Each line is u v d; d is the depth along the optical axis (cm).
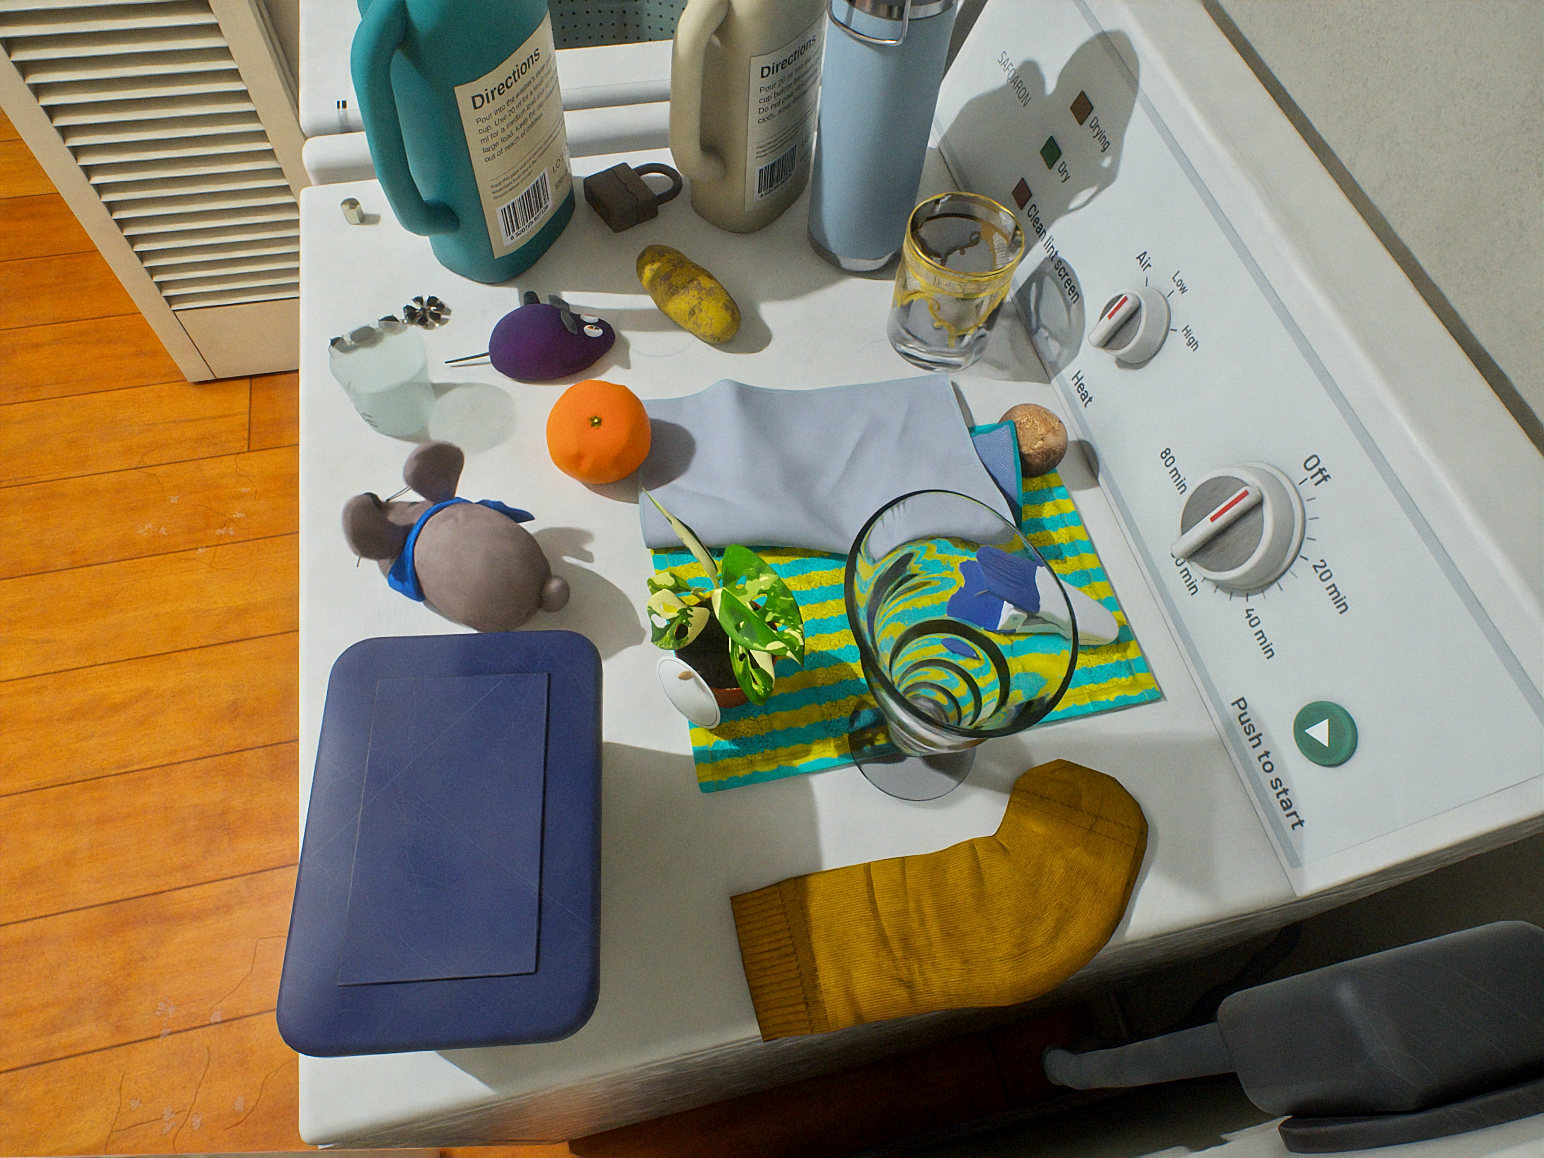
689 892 52.2
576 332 67.4
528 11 61.1
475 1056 47.9
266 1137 124.2
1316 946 87.5
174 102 138.0
